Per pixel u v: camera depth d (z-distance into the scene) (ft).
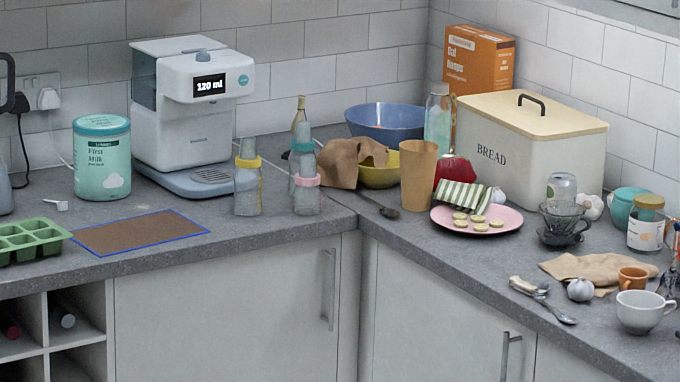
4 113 11.166
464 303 10.023
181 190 10.895
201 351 10.522
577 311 9.213
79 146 10.722
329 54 12.649
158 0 11.619
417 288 10.487
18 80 11.148
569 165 10.895
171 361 10.407
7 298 9.417
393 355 10.896
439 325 10.321
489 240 10.329
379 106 12.451
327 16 12.523
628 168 11.184
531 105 11.422
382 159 11.477
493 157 11.204
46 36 11.198
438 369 10.415
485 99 11.543
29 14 11.071
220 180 11.022
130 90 11.719
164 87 10.834
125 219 10.468
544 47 11.807
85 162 10.730
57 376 10.455
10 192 10.454
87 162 10.722
